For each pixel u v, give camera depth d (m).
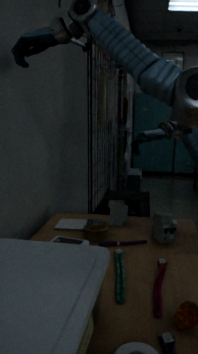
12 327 0.310
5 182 0.740
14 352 0.272
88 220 0.851
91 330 0.402
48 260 0.469
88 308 0.347
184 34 5.856
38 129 0.948
